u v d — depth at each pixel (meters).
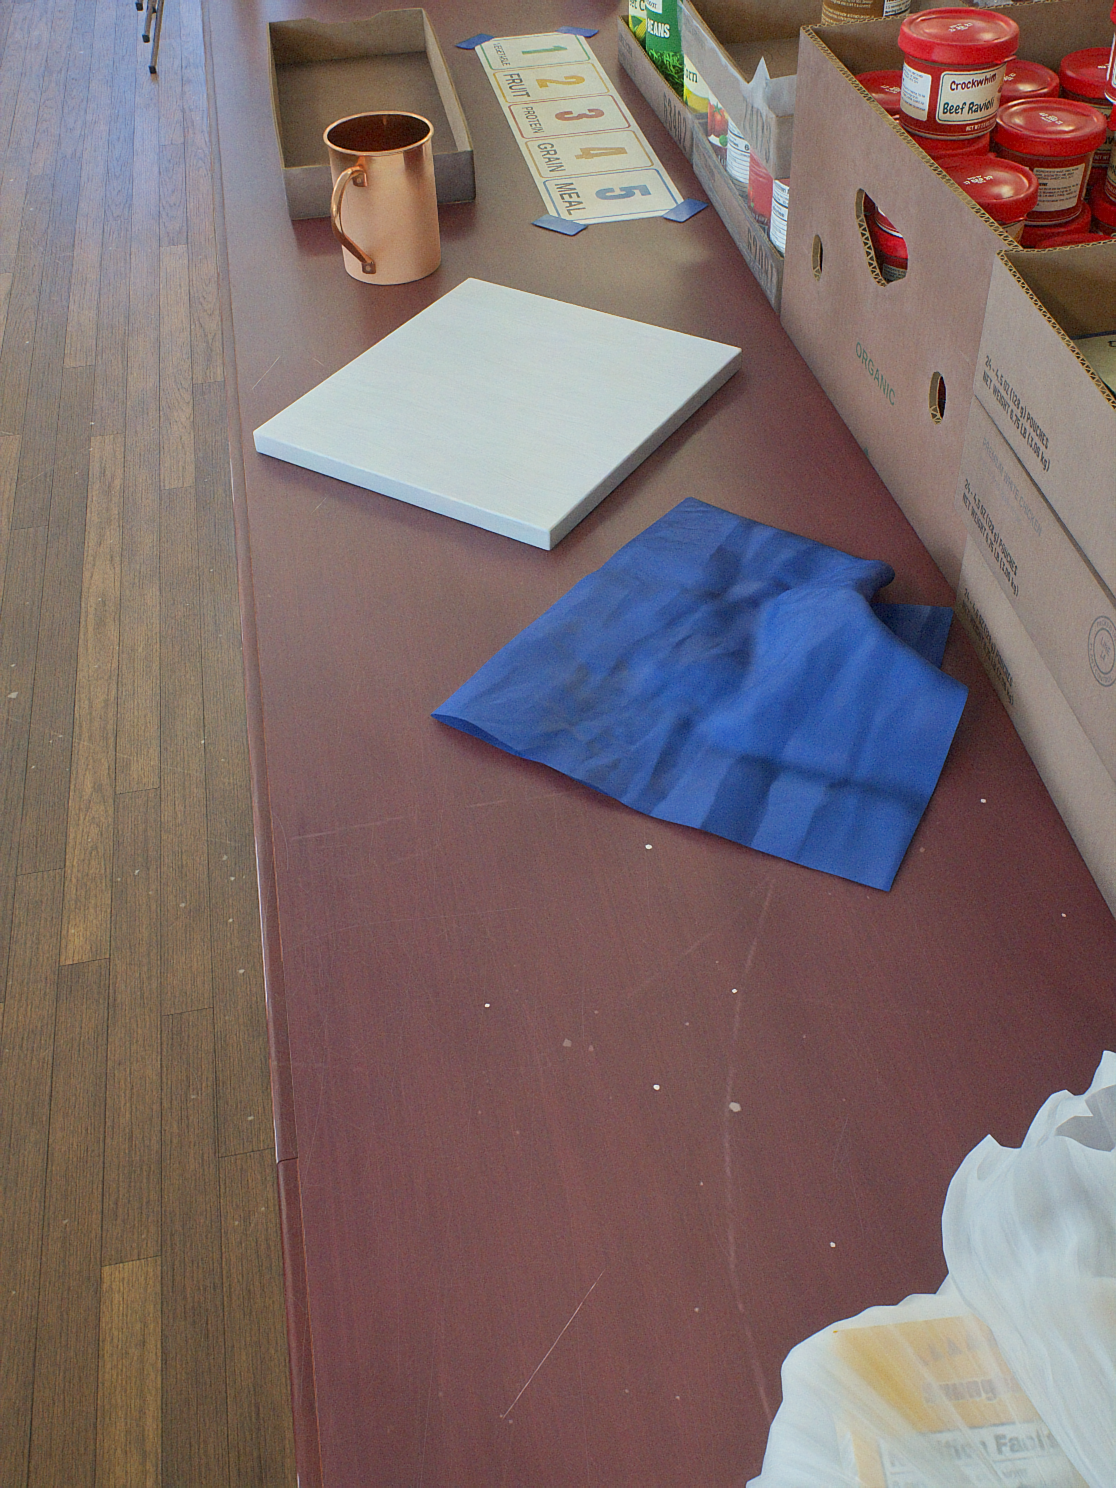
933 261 0.953
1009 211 0.972
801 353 1.242
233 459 1.162
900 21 1.137
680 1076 0.741
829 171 1.112
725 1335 0.645
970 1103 0.725
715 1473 0.604
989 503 0.880
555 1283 0.665
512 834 0.864
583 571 1.044
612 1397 0.628
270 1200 1.564
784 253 1.288
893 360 1.047
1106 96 1.084
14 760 2.063
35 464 2.608
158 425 2.689
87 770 2.044
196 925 1.838
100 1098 1.661
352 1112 0.732
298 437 1.147
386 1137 0.721
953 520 0.991
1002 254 0.825
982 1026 0.757
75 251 3.217
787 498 1.100
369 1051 0.758
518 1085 0.740
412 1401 0.629
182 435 2.662
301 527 1.093
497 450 1.125
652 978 0.785
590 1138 0.717
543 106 1.664
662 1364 0.637
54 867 1.916
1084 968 0.781
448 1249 0.678
